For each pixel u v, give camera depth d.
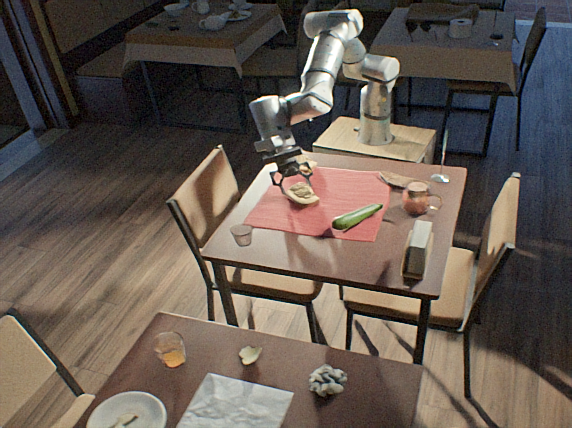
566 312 2.326
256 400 1.276
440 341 2.254
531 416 1.948
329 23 1.933
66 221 3.117
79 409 1.606
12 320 1.419
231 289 2.025
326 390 1.255
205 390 1.308
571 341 2.201
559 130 3.545
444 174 1.964
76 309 2.549
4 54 3.671
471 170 3.243
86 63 4.021
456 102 3.959
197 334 1.450
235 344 1.414
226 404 1.274
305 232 1.760
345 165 2.068
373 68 2.254
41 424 2.064
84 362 2.296
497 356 2.173
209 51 3.388
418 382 1.285
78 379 2.227
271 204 1.898
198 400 1.287
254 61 3.706
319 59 1.836
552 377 2.073
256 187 1.991
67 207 3.229
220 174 2.039
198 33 3.397
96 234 3.000
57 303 2.590
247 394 1.291
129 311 2.515
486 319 2.330
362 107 2.410
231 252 1.707
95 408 1.288
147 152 3.690
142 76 3.963
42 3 3.516
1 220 3.170
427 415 1.989
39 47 3.606
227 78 4.606
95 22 3.965
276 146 1.808
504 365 2.137
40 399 2.158
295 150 1.778
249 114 4.043
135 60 3.869
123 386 1.334
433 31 3.146
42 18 3.590
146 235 2.961
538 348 2.188
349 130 2.613
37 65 3.708
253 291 1.989
